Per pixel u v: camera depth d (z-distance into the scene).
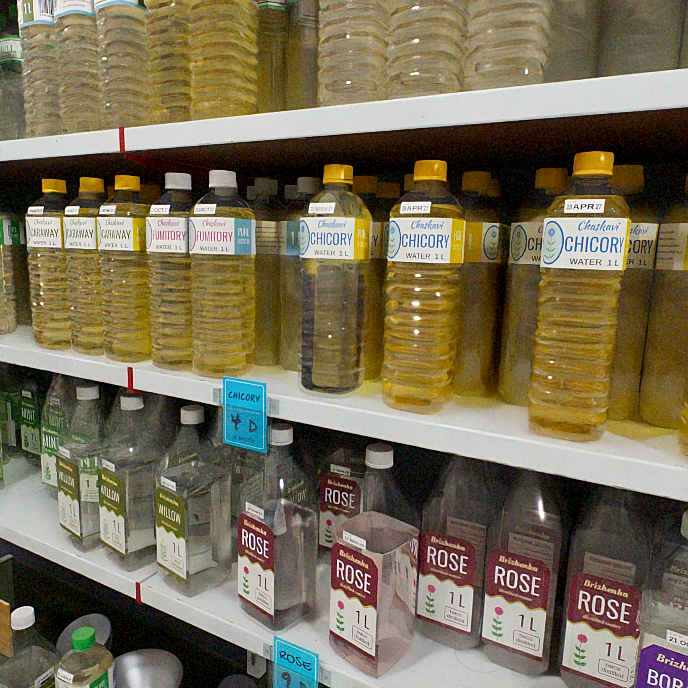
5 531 0.984
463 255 0.600
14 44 0.978
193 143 0.667
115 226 0.767
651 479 0.478
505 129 0.524
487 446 0.543
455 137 0.568
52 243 0.845
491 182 0.707
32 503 1.067
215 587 0.823
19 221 1.111
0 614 1.133
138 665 1.107
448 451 0.564
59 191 0.861
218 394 0.701
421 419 0.577
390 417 0.590
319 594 0.814
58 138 0.780
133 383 0.774
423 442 0.575
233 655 1.181
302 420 0.645
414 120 0.534
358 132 0.565
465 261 0.643
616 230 0.481
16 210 1.331
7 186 1.259
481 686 0.650
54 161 0.831
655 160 0.669
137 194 1.134
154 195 0.910
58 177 1.045
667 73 0.434
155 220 0.732
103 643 1.184
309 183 0.745
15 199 1.193
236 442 0.694
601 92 0.457
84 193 0.971
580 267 0.494
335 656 0.691
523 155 0.661
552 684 0.657
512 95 0.490
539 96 0.479
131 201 1.050
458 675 0.666
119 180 0.779
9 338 0.970
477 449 0.549
